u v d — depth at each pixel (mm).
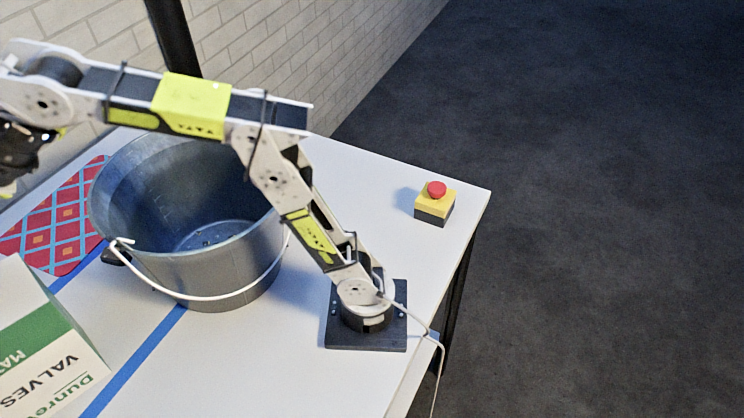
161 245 963
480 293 1982
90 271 974
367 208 1083
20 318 654
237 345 863
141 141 885
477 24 3510
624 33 3402
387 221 1056
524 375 1748
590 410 1663
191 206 1004
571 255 2107
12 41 522
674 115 2766
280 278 959
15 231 1043
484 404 1680
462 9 3670
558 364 1775
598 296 1967
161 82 548
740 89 2933
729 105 2825
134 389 811
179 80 559
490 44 3318
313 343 864
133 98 523
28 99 499
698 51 3231
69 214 1075
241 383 816
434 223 1040
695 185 2387
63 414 785
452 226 1045
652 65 3121
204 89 560
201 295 838
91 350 773
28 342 681
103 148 1230
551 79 3024
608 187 2384
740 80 2997
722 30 3418
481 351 1812
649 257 2096
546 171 2465
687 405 1670
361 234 1032
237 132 545
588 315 1909
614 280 2018
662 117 2755
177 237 1004
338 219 1061
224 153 955
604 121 2735
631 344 1825
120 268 979
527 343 1832
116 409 789
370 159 1192
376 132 2689
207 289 821
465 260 1248
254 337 873
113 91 516
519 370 1761
